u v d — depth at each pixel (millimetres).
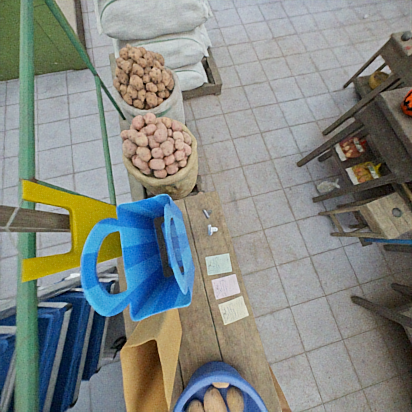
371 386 1182
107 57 1895
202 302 598
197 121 1706
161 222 666
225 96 1793
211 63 1725
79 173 1536
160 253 636
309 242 1425
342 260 1393
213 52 1949
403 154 814
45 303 699
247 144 1651
